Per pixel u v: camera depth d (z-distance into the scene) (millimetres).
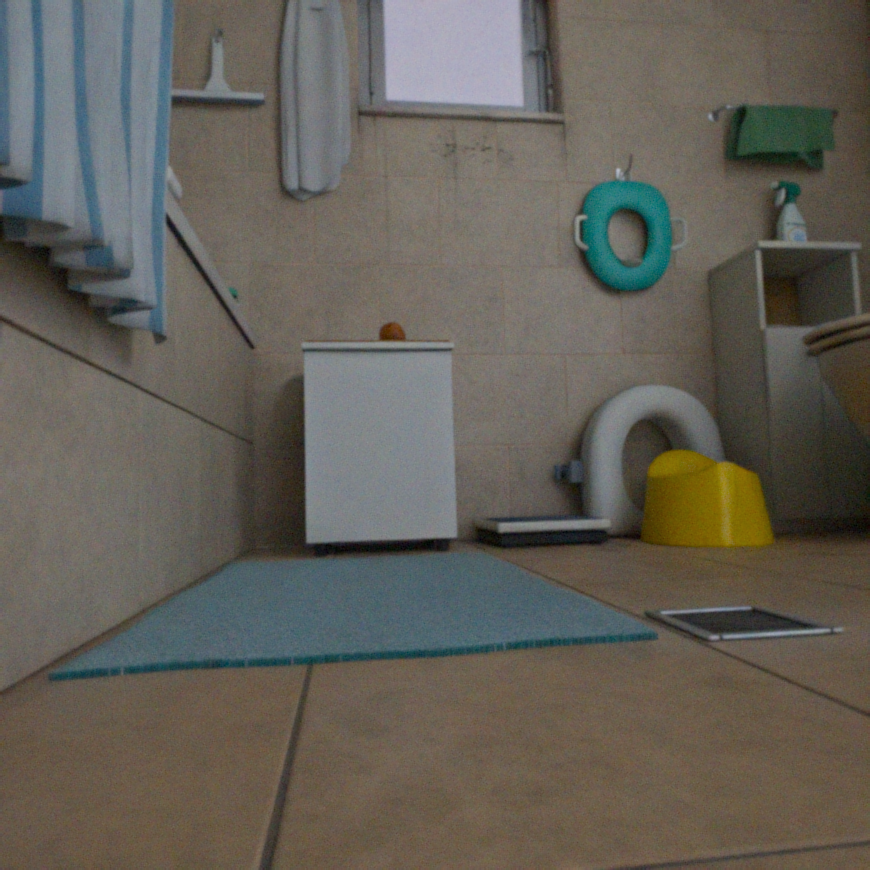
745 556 1211
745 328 1801
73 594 600
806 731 363
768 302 1987
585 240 1899
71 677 512
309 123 1819
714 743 350
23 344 516
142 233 588
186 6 1845
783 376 1712
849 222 2055
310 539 1440
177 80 1826
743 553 1262
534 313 1900
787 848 251
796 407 1710
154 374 866
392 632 628
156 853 258
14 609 495
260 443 1771
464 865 244
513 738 366
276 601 831
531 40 2073
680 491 1464
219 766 339
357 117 1881
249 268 1807
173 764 344
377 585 946
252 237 1815
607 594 836
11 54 368
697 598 788
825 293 1887
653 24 2026
